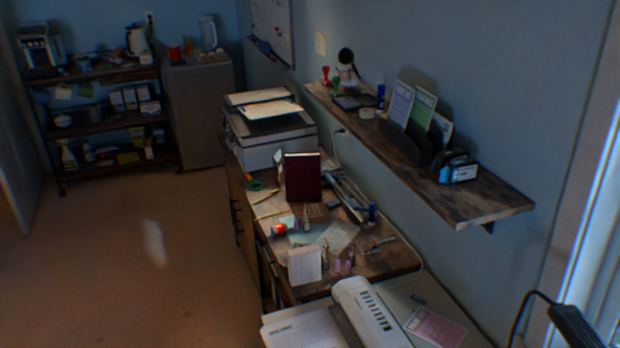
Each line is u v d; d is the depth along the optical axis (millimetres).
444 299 1510
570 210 994
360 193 1944
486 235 1309
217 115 3583
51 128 3430
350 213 1902
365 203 1905
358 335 1343
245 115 2183
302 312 1487
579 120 947
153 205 3386
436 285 1565
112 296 2615
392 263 1636
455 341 1365
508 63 1099
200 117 3546
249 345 2290
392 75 1622
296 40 2515
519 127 1107
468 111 1273
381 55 1667
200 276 2725
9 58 3403
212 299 2564
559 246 1043
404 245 1717
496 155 1203
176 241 3016
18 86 3506
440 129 1277
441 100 1380
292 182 1940
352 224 1838
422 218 1627
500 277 1288
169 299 2577
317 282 1570
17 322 2478
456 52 1270
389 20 1566
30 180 3419
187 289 2638
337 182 2053
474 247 1374
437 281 1618
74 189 3622
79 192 3581
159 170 3826
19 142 3361
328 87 1816
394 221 1839
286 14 2540
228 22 3807
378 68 1707
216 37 3533
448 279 1547
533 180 1099
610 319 1088
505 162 1176
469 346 1351
